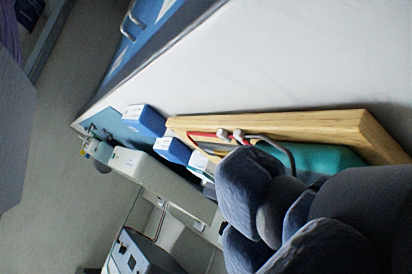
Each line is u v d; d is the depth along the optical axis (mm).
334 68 185
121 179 2148
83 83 2053
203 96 331
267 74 228
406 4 130
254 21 186
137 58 415
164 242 1852
